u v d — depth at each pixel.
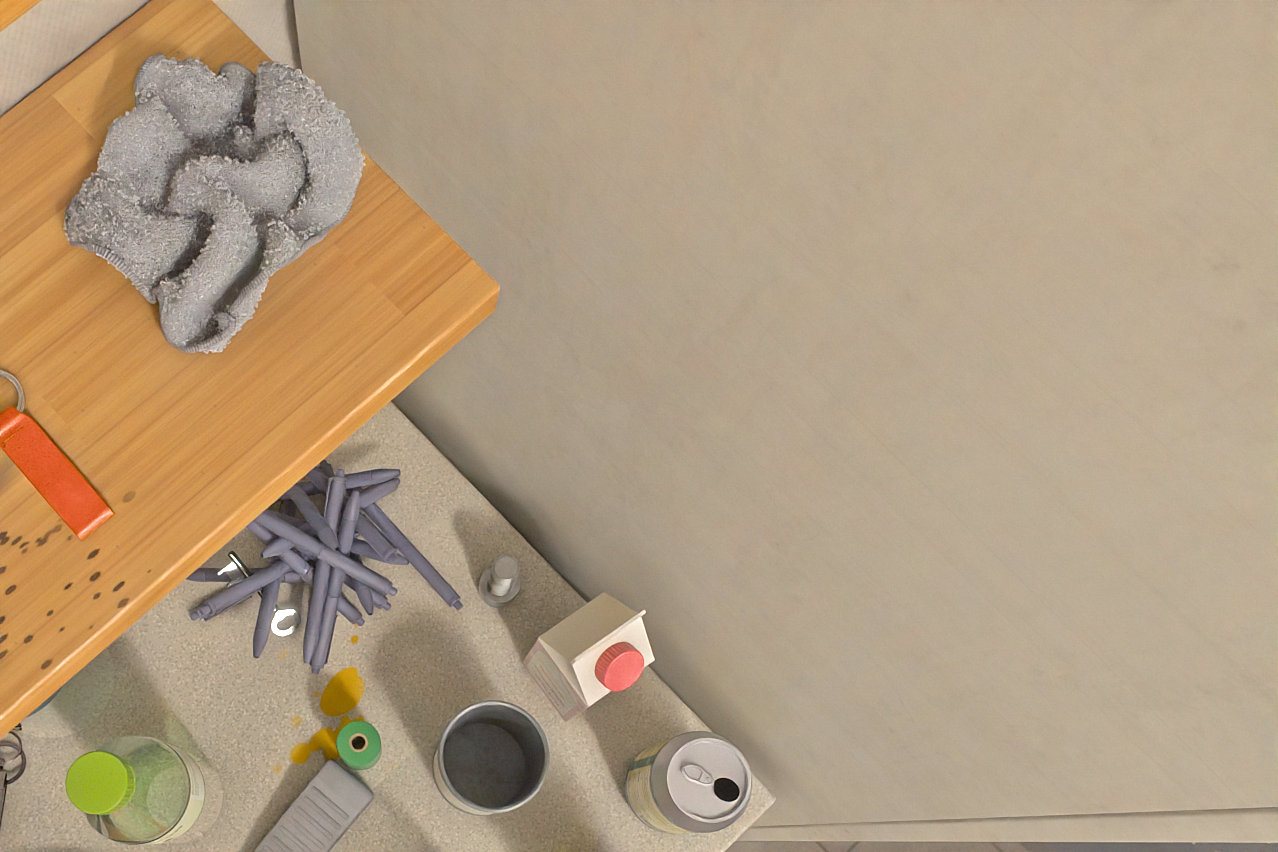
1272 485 0.306
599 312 0.537
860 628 0.559
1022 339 0.339
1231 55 0.237
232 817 0.803
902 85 0.307
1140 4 0.244
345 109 0.598
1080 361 0.327
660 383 0.540
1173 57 0.246
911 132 0.316
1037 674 0.463
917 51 0.296
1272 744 0.381
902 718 0.595
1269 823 0.415
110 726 0.814
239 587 0.776
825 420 0.452
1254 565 0.331
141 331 0.475
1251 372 0.286
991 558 0.431
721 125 0.376
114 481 0.462
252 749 0.812
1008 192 0.305
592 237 0.493
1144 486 0.343
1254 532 0.322
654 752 0.734
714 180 0.399
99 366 0.471
